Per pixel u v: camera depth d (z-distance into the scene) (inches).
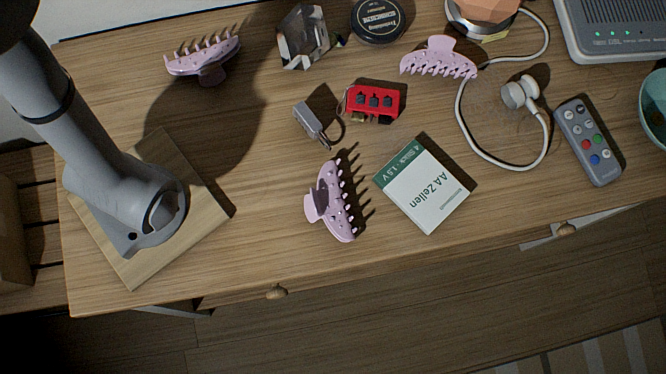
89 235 27.42
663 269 60.38
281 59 30.45
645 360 57.32
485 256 59.95
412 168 28.45
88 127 17.23
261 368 55.82
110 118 29.12
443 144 29.58
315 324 57.28
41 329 55.53
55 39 30.66
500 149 29.66
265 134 29.27
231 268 27.37
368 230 28.19
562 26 31.43
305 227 28.08
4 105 36.35
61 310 51.77
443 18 31.62
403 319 57.81
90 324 56.02
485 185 29.09
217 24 30.86
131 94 29.53
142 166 22.83
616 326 58.43
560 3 31.20
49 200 41.56
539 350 57.46
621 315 58.78
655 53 30.65
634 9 30.94
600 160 29.11
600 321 58.52
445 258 50.78
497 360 57.03
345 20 31.27
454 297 58.64
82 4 28.27
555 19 32.05
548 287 59.32
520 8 31.75
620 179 29.55
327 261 27.68
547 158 29.66
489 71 30.86
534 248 60.41
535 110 29.36
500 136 29.86
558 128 30.16
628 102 30.85
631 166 29.79
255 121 29.43
